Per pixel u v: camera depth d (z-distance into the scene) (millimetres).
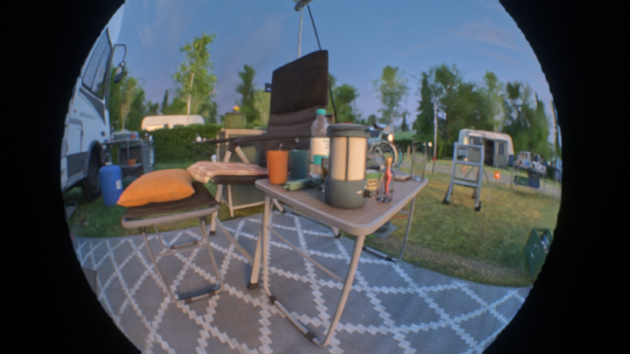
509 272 295
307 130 909
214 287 545
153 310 262
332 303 537
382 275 681
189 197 525
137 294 278
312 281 674
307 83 896
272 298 534
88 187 610
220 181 532
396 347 271
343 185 317
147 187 385
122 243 525
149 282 395
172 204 442
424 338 264
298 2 1159
